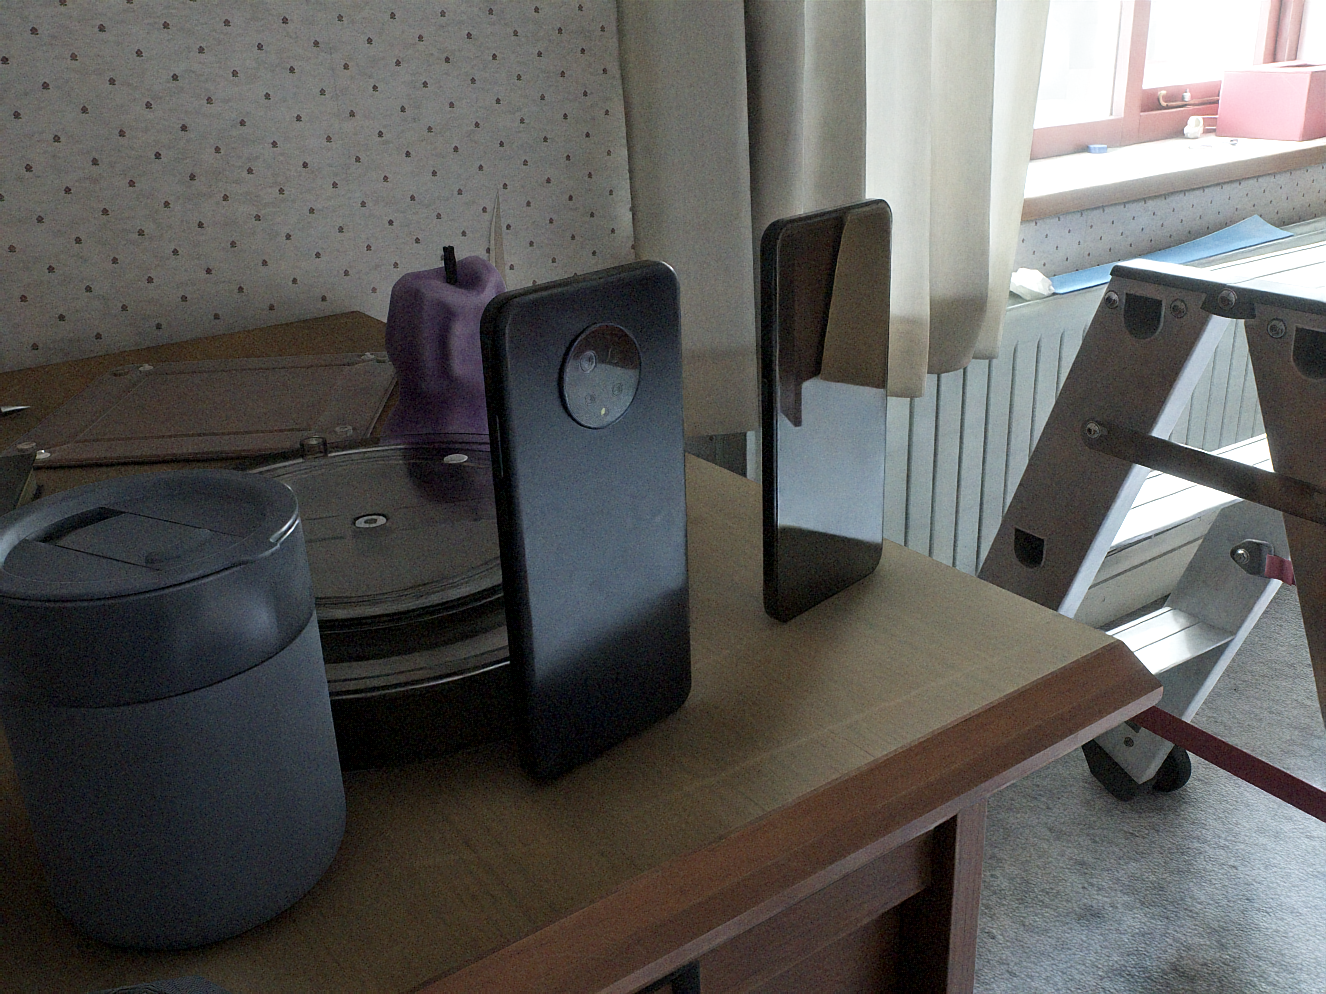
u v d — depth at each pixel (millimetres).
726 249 1190
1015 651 504
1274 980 1291
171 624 318
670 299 411
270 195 1063
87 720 322
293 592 349
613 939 374
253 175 1050
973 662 497
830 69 1201
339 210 1102
